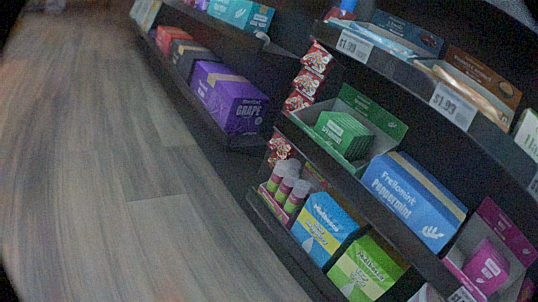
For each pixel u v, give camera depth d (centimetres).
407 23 39.8
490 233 31.2
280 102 67.9
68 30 204.4
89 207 68.1
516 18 16.5
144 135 109.3
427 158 41.1
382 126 47.0
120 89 135.0
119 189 79.8
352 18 48.7
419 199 31.9
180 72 87.4
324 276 44.2
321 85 57.2
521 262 25.4
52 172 69.9
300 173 63.9
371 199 36.7
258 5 59.0
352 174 39.1
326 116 45.8
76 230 59.4
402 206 33.8
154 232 72.7
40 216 54.8
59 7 276.6
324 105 53.3
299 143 46.6
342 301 41.2
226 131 67.7
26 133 75.3
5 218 44.9
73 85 119.8
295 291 73.4
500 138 21.9
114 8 379.8
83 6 355.0
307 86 56.8
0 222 42.5
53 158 74.7
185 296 60.0
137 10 179.3
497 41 27.5
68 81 121.2
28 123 80.1
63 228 57.2
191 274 66.4
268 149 73.6
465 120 25.2
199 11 73.4
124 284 54.7
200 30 100.3
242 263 76.1
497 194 30.9
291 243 50.1
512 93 27.0
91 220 64.9
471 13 28.3
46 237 51.3
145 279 58.9
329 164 42.1
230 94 63.6
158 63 146.5
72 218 61.6
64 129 89.4
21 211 51.1
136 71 163.1
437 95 27.7
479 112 23.8
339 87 54.1
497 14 20.9
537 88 23.1
